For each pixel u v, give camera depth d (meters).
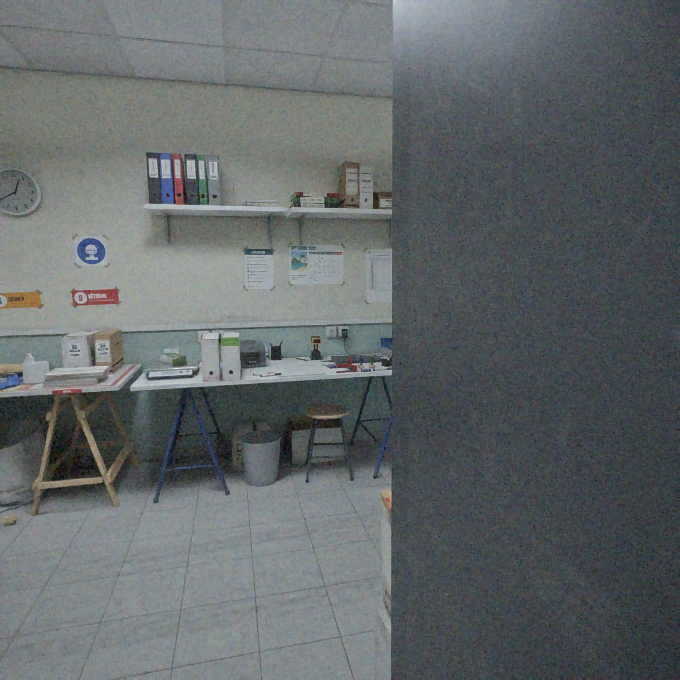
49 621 1.868
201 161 3.047
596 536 0.294
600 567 0.291
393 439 0.768
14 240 3.124
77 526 2.592
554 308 0.323
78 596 2.015
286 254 3.542
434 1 0.482
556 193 0.316
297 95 3.410
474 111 0.415
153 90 3.194
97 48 2.755
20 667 1.647
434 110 0.493
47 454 2.686
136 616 1.892
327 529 2.530
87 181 3.176
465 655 0.477
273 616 1.882
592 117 0.282
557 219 0.316
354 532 2.497
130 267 3.307
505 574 0.398
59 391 2.600
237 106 3.328
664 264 0.240
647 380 0.252
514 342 0.370
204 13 2.408
